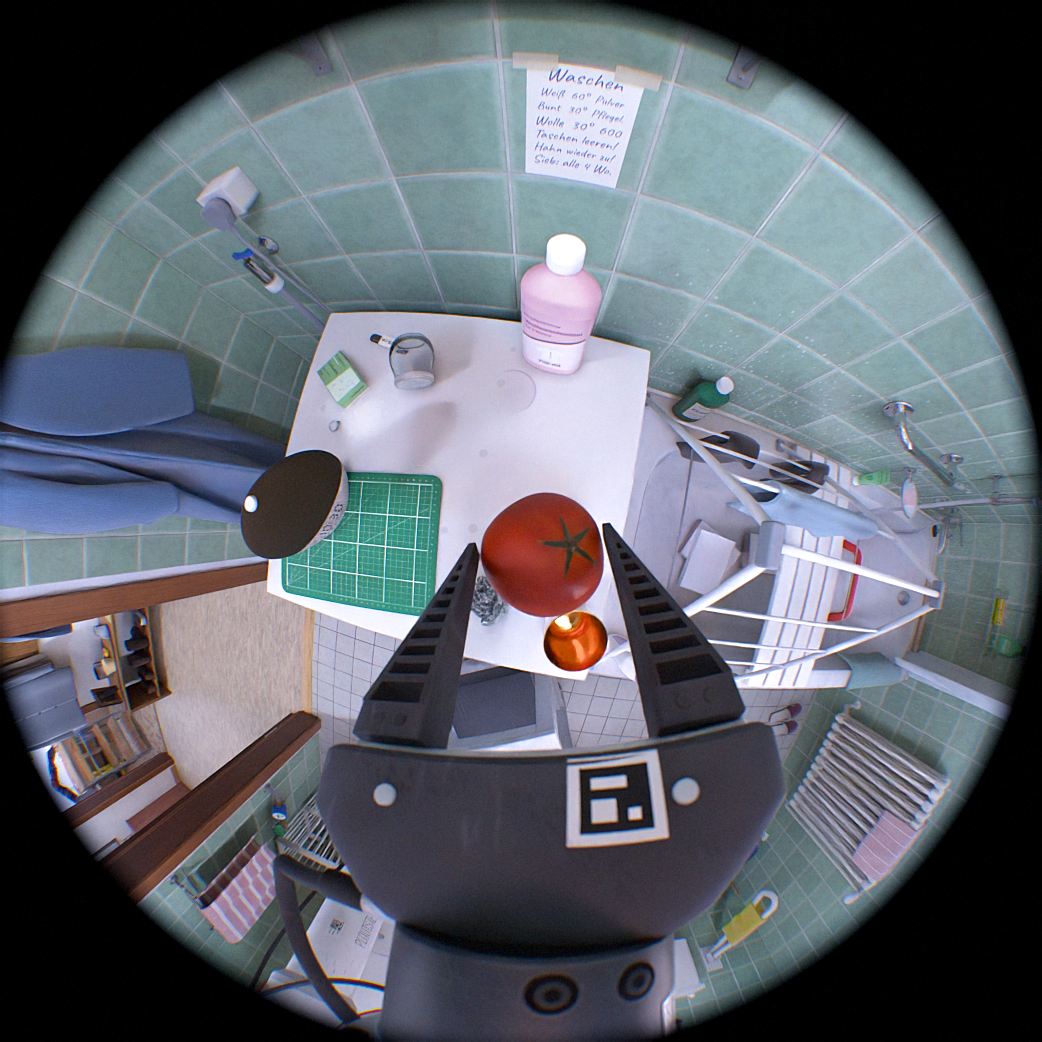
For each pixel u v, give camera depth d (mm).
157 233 219
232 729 1450
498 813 53
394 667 105
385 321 494
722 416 743
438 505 488
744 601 1161
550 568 144
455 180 263
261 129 126
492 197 290
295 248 379
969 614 428
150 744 1554
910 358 232
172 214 197
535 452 483
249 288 482
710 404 611
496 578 152
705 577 1095
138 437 370
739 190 180
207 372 554
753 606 1157
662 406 753
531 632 486
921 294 131
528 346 423
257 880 547
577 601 151
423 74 109
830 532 404
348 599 498
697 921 787
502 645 488
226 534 753
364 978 342
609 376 475
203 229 264
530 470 483
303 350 846
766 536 243
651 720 78
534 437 483
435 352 490
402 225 349
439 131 187
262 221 294
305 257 409
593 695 1324
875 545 962
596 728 1325
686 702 70
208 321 496
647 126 147
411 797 58
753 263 273
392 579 493
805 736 1181
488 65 102
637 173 211
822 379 426
